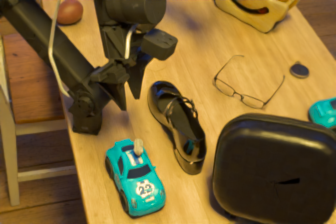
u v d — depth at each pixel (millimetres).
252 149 872
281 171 871
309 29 1391
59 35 964
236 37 1337
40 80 1571
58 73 980
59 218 1767
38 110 1489
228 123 913
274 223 912
